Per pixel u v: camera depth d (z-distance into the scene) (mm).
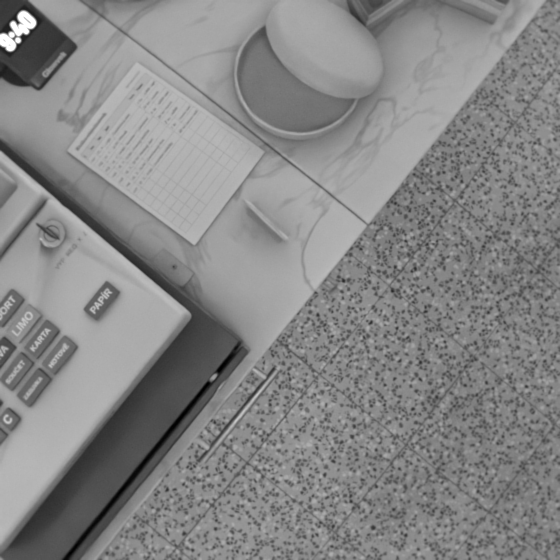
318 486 1646
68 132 799
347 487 1646
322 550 1632
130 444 669
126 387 621
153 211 787
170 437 677
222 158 793
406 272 1694
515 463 1654
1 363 615
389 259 1696
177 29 811
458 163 1720
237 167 792
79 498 664
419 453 1655
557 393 1670
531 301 1690
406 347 1677
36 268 628
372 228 1703
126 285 627
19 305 621
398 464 1652
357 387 1668
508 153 1724
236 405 1661
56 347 616
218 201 789
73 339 622
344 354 1675
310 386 1667
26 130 799
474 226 1706
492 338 1681
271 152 798
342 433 1658
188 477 1645
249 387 1665
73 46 738
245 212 792
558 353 1679
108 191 793
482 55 812
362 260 1695
